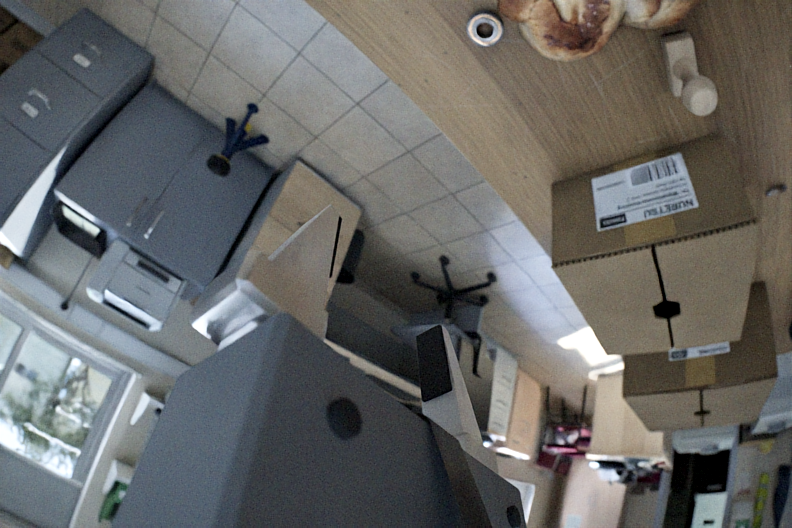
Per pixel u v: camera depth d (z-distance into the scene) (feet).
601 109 0.929
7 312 4.574
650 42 0.696
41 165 3.512
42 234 4.674
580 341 7.843
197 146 5.807
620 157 1.031
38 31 4.332
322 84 4.407
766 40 0.465
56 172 3.925
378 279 8.467
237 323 0.214
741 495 6.538
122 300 4.282
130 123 4.693
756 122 0.658
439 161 4.874
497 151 1.226
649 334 1.176
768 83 0.546
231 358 0.176
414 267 7.482
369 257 7.740
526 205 1.389
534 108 1.028
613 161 1.056
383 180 5.588
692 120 0.796
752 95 0.610
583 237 1.024
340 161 5.540
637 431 7.386
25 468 3.892
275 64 4.338
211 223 5.190
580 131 1.024
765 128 0.648
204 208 5.171
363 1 0.928
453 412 0.361
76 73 3.929
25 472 3.868
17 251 3.927
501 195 1.396
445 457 0.199
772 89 0.548
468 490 0.189
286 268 0.253
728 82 0.637
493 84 1.017
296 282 0.253
